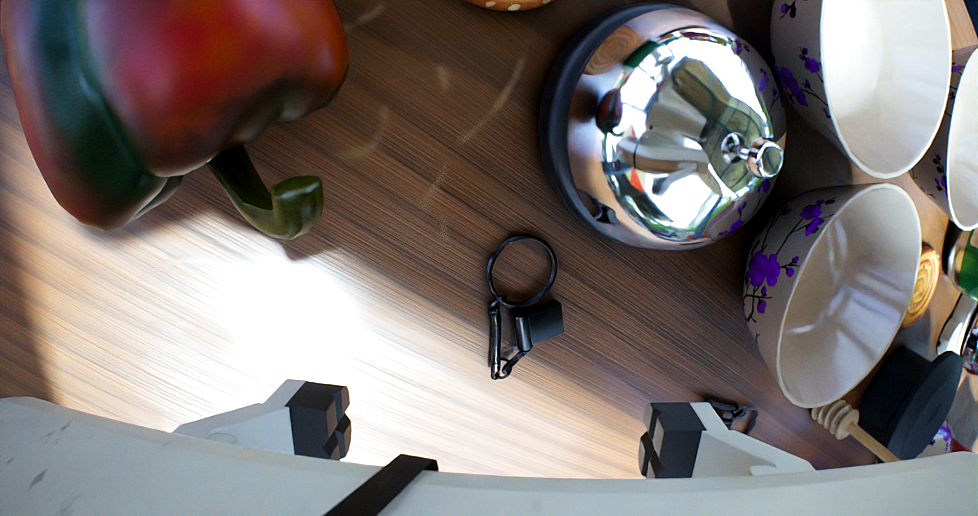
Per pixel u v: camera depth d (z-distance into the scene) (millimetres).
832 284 238
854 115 198
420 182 172
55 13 68
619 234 172
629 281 213
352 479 72
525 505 69
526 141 178
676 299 224
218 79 77
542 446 231
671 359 237
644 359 231
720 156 142
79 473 60
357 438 199
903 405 279
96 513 54
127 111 74
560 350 214
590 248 201
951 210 201
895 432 282
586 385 226
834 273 237
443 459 216
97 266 144
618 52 146
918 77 180
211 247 156
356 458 203
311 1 87
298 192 85
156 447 71
